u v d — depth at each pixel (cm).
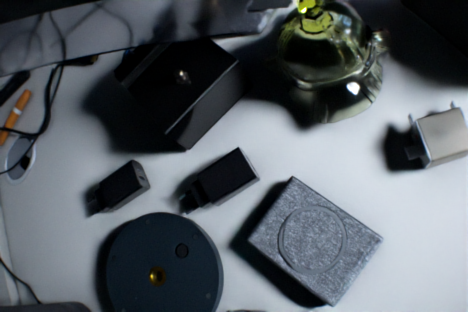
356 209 30.6
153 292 32.3
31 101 52.7
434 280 26.0
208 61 34.1
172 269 32.4
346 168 32.1
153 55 36.4
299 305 29.5
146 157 40.3
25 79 54.8
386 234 28.9
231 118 38.0
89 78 48.6
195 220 35.7
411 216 28.6
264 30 40.4
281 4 5.1
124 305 32.8
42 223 43.2
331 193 31.9
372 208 30.1
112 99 45.4
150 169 39.6
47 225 42.8
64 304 34.0
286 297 30.2
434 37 32.8
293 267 29.0
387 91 33.0
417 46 33.2
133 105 43.6
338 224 28.8
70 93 49.2
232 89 35.7
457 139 26.4
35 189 45.7
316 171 33.0
